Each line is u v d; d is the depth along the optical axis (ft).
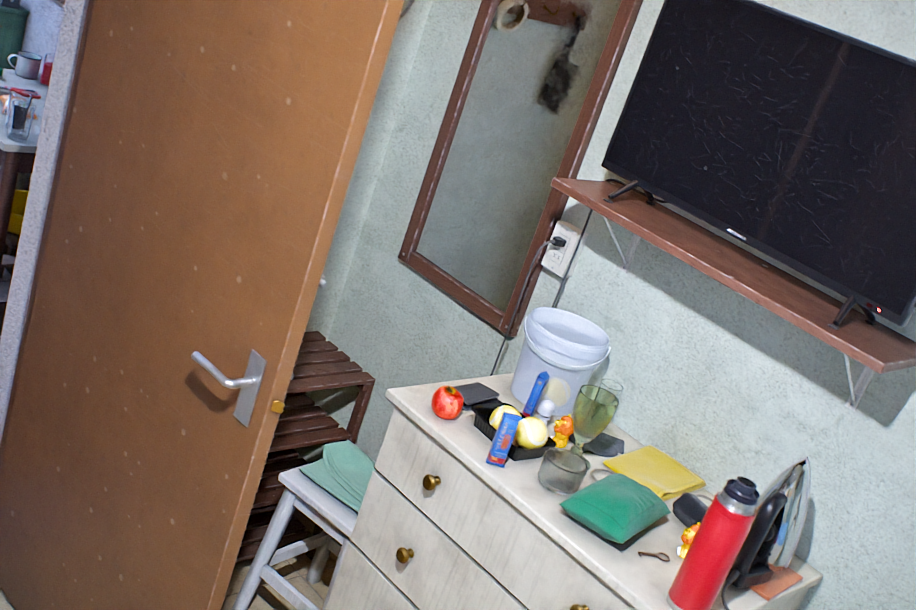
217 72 6.586
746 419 7.584
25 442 8.479
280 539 9.356
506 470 7.090
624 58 8.160
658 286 8.035
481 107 9.087
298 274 6.191
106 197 7.497
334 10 5.869
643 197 8.002
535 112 8.692
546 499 6.913
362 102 5.816
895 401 6.863
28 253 8.852
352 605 8.037
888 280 6.379
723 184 7.096
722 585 6.647
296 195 6.164
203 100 6.696
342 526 8.727
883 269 6.397
